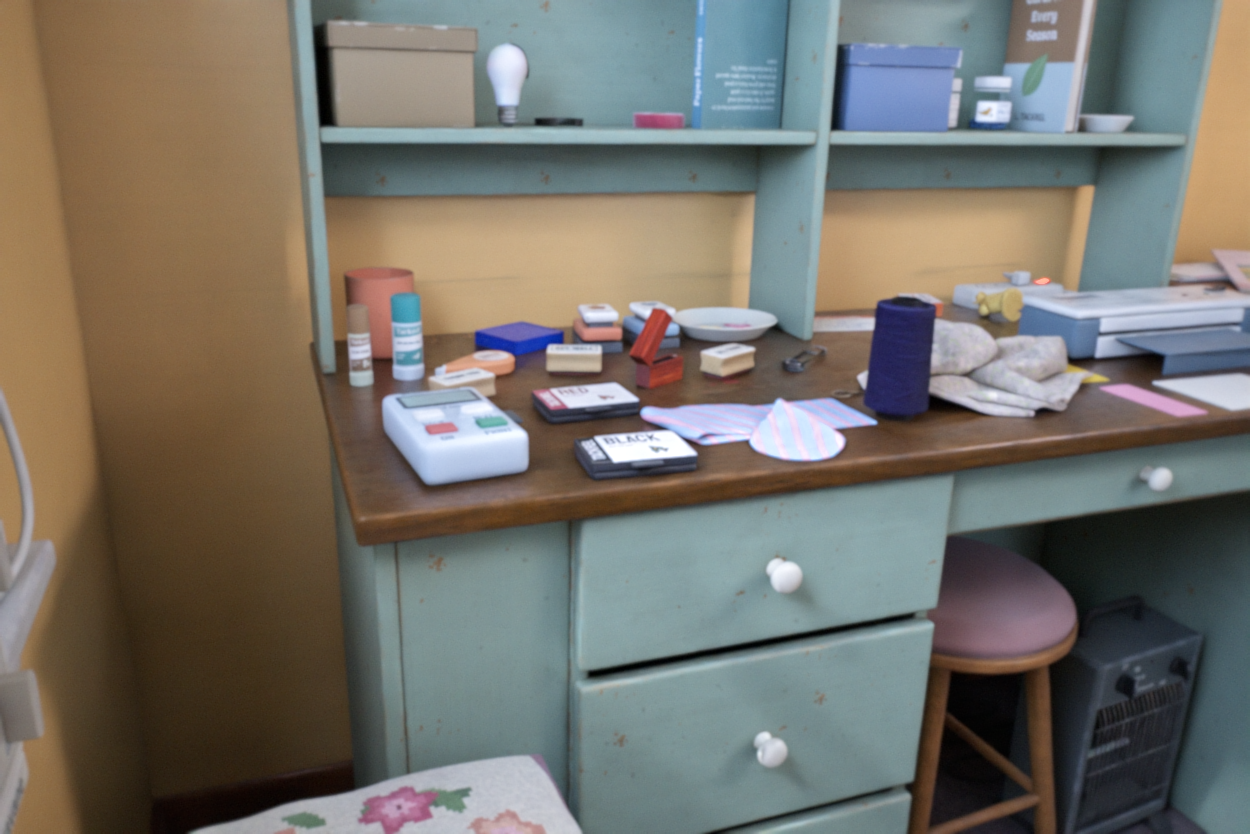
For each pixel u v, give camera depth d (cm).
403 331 112.7
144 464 131.1
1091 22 138.0
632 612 90.5
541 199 138.6
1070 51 139.4
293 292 131.0
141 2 115.6
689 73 136.5
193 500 134.6
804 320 135.8
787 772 103.1
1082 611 175.8
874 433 99.9
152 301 125.5
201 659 141.7
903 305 100.6
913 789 127.1
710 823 101.5
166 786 145.7
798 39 130.8
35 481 92.6
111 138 118.6
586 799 95.1
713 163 141.6
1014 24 149.4
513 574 87.4
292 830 71.0
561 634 91.0
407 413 90.0
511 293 141.1
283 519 139.7
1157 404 111.1
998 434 100.4
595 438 91.5
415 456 85.3
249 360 131.7
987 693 190.7
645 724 94.9
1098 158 164.5
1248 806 148.2
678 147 139.1
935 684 124.4
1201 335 131.4
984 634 120.0
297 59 106.6
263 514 138.5
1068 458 105.8
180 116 120.4
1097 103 161.1
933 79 132.6
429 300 137.5
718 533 91.1
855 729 104.6
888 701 105.0
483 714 90.7
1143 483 110.9
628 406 102.8
